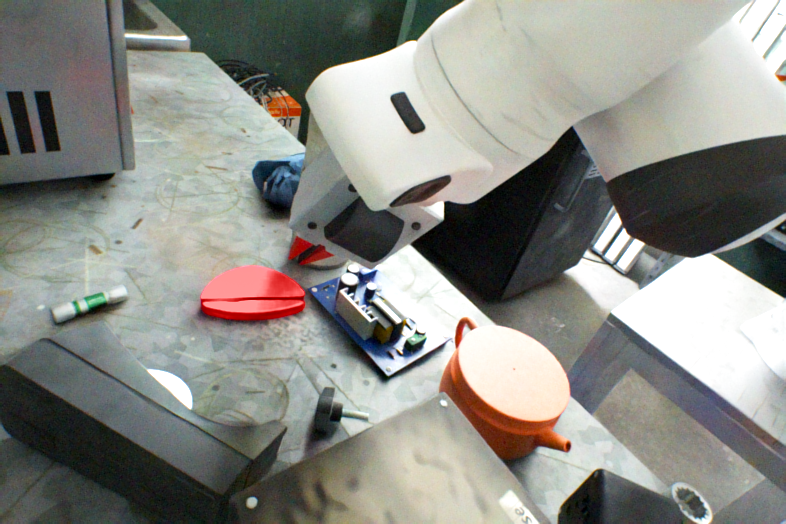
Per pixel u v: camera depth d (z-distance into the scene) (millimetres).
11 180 444
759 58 228
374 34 2190
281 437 299
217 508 249
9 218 435
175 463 247
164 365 354
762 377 607
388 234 285
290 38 1946
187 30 1684
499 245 1736
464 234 1859
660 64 187
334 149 204
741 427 551
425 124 213
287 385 368
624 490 289
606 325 650
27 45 391
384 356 406
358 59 2220
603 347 669
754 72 221
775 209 217
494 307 1871
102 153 481
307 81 2120
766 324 655
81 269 408
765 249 2156
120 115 470
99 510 269
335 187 272
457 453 280
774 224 230
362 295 461
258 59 1915
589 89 193
